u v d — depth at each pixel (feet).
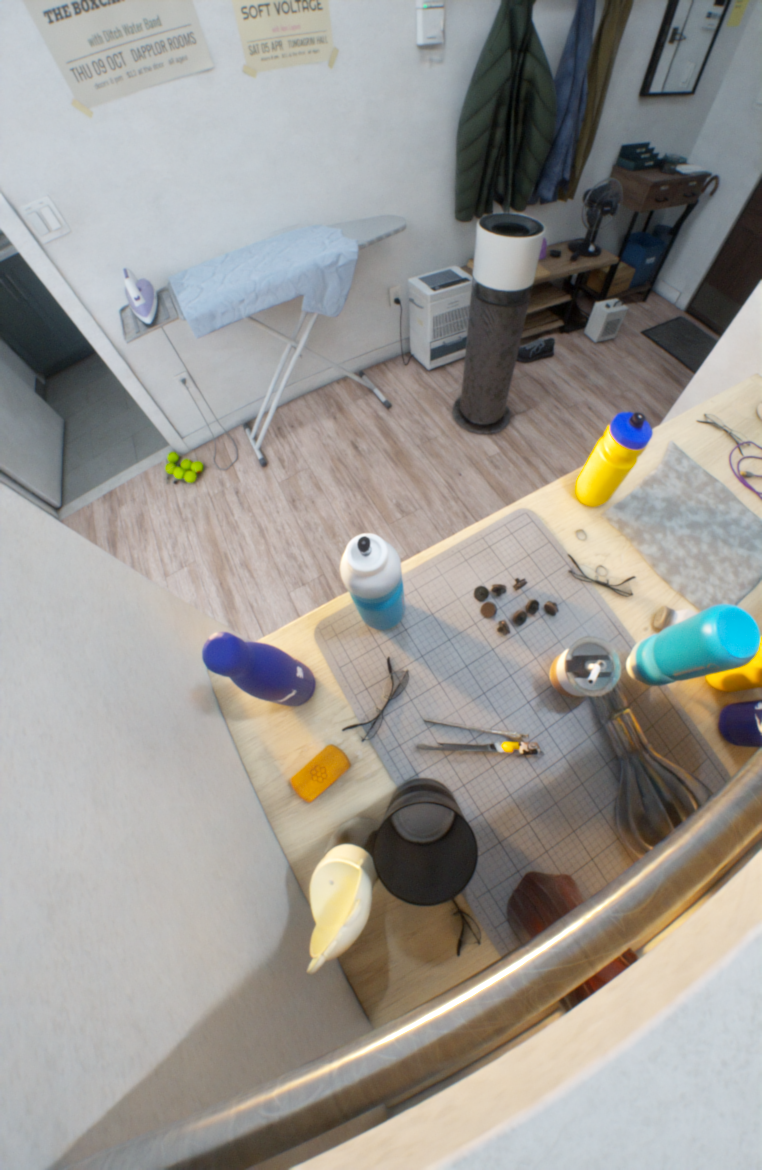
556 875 1.463
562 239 6.457
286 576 5.481
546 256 6.170
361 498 5.921
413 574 2.120
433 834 1.593
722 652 1.102
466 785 1.682
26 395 6.228
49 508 6.127
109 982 0.588
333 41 2.931
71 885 0.648
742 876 0.309
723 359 2.920
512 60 3.348
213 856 1.154
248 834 1.446
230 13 2.469
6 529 0.983
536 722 1.774
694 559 2.046
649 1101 0.205
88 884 0.685
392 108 3.668
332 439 6.445
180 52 2.542
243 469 6.327
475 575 2.097
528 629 1.961
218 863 1.154
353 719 1.847
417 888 1.095
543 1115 0.209
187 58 2.597
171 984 0.704
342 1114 0.335
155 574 5.637
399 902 1.493
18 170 2.638
